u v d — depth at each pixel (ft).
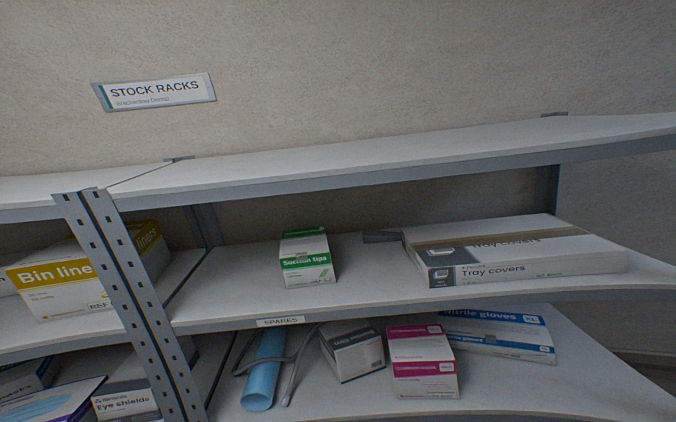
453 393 2.520
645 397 2.578
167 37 2.673
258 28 2.644
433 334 2.662
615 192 3.187
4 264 2.826
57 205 1.840
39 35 2.702
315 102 2.857
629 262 2.260
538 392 2.568
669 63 2.797
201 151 3.022
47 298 2.333
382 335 3.271
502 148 1.747
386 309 2.136
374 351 2.775
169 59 2.730
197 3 2.591
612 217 3.287
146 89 2.805
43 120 2.926
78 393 2.793
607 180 3.141
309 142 2.990
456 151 1.823
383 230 3.229
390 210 3.255
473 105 2.871
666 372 3.907
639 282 2.057
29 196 1.971
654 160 3.075
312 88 2.813
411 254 2.532
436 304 2.120
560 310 3.725
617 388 2.615
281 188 1.812
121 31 2.667
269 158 2.448
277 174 1.794
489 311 3.147
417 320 3.425
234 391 2.848
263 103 2.860
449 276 2.147
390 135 2.968
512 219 2.721
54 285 2.301
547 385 2.616
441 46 2.695
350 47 2.694
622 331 3.810
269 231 3.343
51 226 3.313
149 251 2.751
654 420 2.463
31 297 2.321
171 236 3.362
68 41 2.705
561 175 3.119
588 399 2.534
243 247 3.231
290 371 2.973
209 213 3.204
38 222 3.296
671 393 4.068
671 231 3.342
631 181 3.147
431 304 2.120
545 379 2.659
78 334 2.197
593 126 2.045
